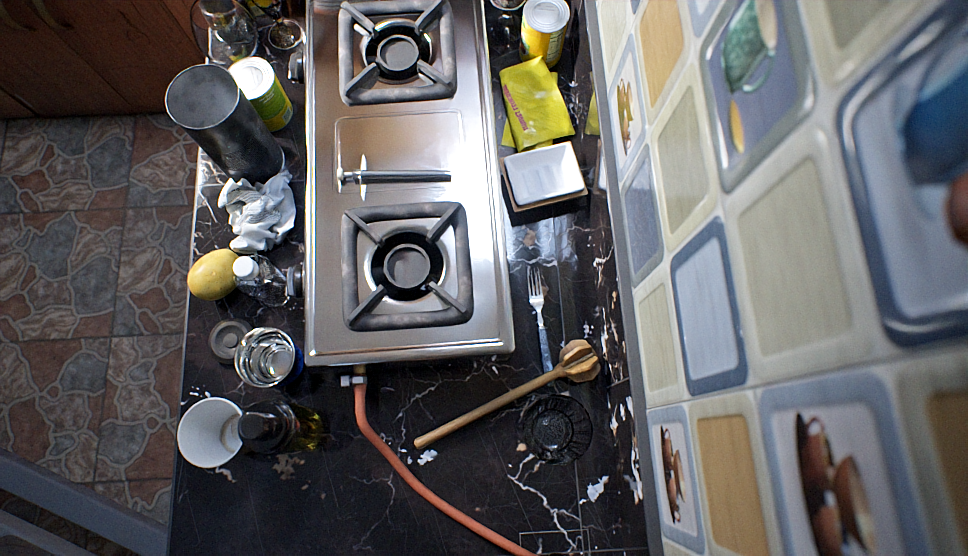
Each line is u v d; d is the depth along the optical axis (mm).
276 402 711
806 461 391
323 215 867
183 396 897
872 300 319
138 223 1791
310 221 863
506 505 857
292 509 855
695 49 540
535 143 984
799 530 404
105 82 1710
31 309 1720
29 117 1884
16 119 1882
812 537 388
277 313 932
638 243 752
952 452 272
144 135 1869
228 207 970
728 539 519
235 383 903
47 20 1424
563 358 868
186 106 857
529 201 929
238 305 935
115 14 1454
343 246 844
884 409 313
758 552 464
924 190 280
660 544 711
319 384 903
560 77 1045
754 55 432
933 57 272
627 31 748
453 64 924
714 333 529
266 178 970
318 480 866
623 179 806
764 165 425
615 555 840
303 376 906
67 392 1657
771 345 429
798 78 377
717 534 543
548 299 938
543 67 1004
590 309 934
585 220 974
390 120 908
